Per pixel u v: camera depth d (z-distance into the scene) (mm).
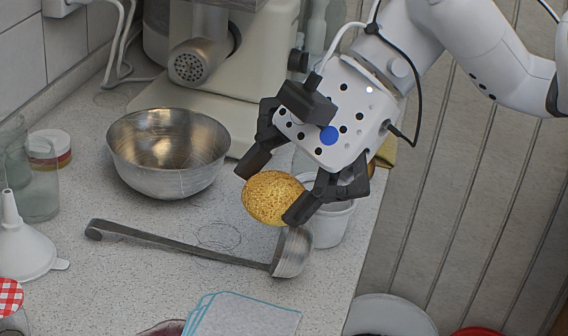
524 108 505
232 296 809
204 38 912
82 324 777
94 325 776
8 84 997
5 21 923
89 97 1172
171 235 892
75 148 1045
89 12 1143
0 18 908
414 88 1344
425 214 1556
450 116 1347
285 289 822
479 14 457
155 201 945
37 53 1040
